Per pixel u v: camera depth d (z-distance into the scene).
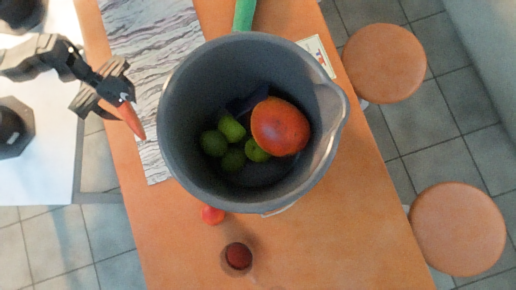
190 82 0.700
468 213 1.096
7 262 1.606
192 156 0.737
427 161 1.567
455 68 1.635
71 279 1.574
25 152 1.057
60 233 1.615
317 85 0.672
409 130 1.597
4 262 1.607
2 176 1.048
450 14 1.663
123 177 0.877
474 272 1.062
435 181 1.550
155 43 0.933
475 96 1.606
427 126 1.595
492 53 1.486
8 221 1.641
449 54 1.649
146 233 0.848
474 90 1.611
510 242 1.485
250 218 0.839
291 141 0.704
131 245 1.584
